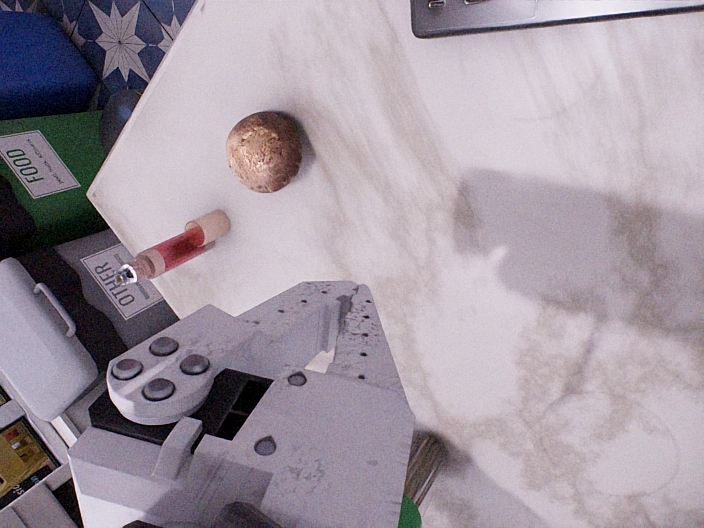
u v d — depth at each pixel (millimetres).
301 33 293
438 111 271
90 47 1453
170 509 97
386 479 101
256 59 315
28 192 1165
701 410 262
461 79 259
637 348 266
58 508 966
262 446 103
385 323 343
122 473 100
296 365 159
